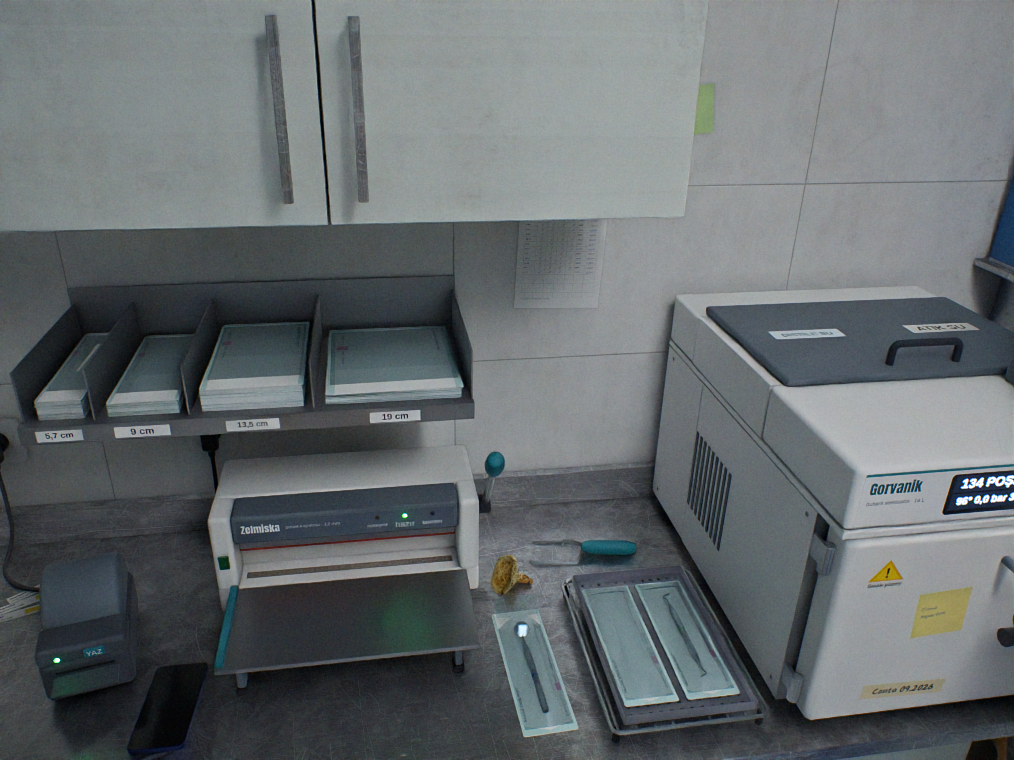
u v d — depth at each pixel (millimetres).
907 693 1051
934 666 1037
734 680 1114
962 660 1041
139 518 1414
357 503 1211
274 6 840
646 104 945
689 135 969
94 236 1218
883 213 1411
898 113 1337
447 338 1295
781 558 1060
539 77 912
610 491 1552
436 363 1207
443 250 1314
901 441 935
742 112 1294
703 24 916
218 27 840
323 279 1298
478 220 972
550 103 927
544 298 1375
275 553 1272
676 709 1067
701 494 1313
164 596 1289
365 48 871
